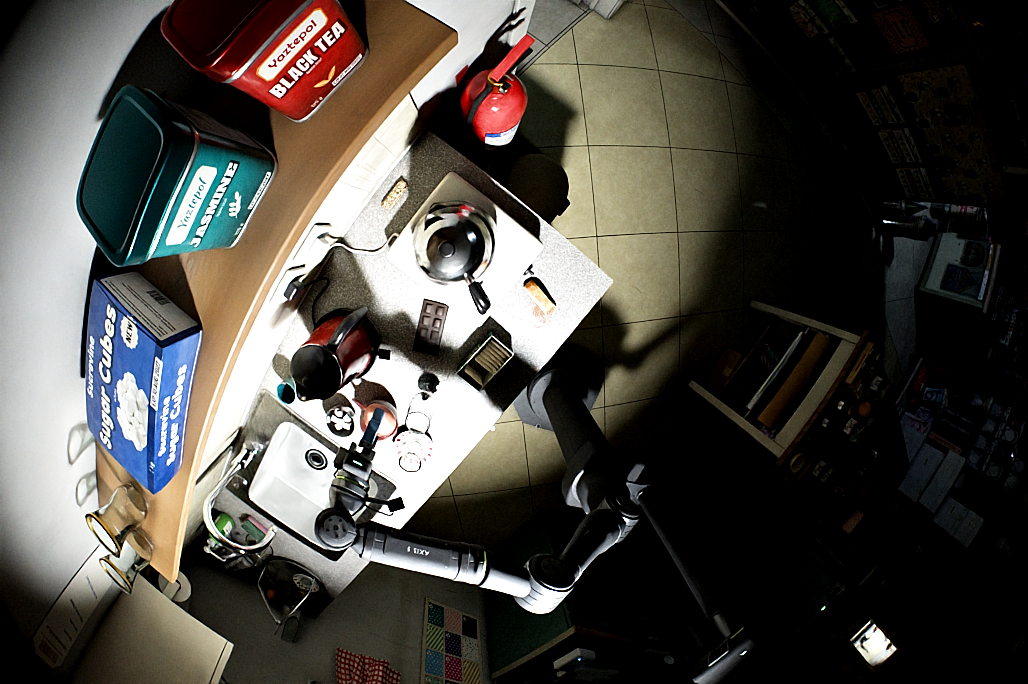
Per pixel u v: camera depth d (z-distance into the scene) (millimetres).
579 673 1330
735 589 2819
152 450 192
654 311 1947
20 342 88
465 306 847
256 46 109
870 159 1691
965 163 917
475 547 617
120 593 321
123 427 183
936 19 459
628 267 1872
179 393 216
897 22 714
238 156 162
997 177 717
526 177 1341
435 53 208
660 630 1666
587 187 1750
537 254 844
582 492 1091
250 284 228
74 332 161
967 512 1147
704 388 2109
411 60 206
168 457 218
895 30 766
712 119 1724
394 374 934
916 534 1925
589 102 1643
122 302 167
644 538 2367
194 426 245
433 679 1215
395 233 836
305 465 1146
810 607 2248
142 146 98
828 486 1149
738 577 2757
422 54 206
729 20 1564
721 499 2386
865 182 1753
